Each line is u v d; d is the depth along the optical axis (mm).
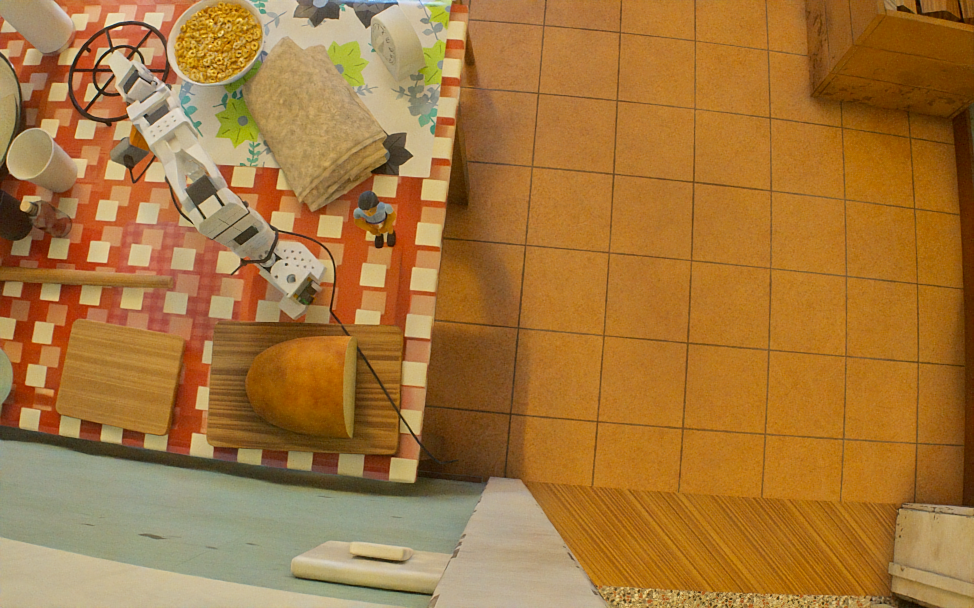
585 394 1751
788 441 1721
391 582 355
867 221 1820
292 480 1065
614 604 1658
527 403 1750
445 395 1757
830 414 1730
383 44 1038
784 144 1862
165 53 1088
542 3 1948
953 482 1690
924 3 1525
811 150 1858
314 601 312
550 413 1745
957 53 1537
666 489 1706
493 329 1784
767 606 1648
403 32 1011
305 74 1018
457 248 1823
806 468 1707
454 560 387
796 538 1672
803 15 1934
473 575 346
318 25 1106
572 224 1829
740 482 1705
